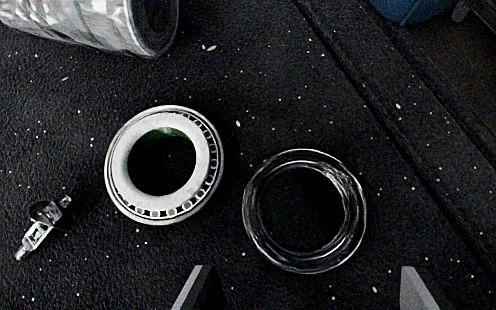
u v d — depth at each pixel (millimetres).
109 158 153
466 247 138
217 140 150
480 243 141
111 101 180
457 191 145
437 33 171
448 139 153
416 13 162
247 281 142
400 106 161
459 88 160
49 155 173
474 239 144
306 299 137
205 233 151
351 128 160
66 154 172
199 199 141
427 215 143
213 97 174
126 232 155
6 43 202
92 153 171
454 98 160
